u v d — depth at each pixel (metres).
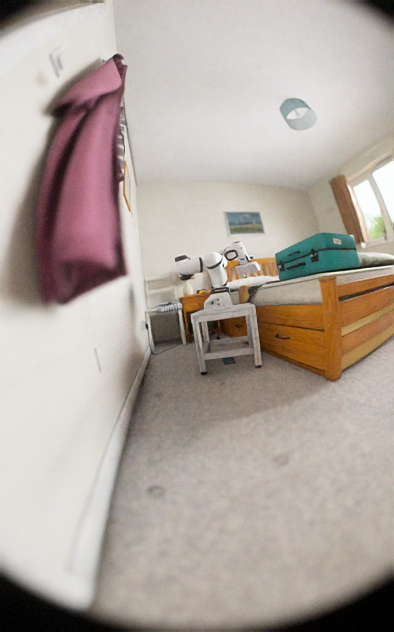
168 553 0.111
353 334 0.729
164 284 2.568
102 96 0.298
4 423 0.119
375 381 0.526
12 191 0.183
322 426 0.434
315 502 0.178
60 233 0.220
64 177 0.304
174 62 0.655
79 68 0.207
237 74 0.811
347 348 0.718
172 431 0.590
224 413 0.678
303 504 0.186
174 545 0.133
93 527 0.128
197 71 0.779
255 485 0.290
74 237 0.227
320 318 0.767
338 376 0.681
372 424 0.324
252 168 2.457
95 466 0.295
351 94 0.684
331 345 0.693
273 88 0.934
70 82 0.211
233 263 2.691
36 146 0.211
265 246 2.869
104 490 0.250
